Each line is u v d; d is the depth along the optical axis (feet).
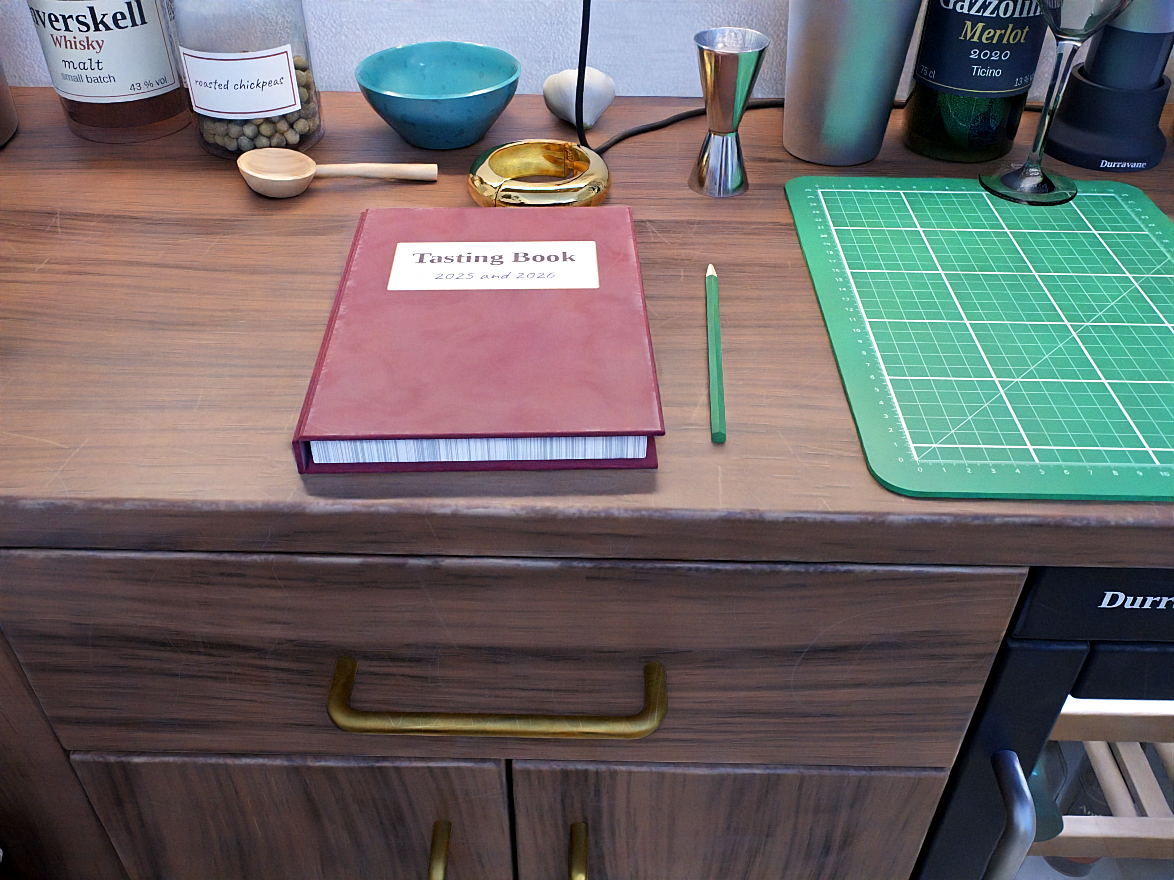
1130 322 1.696
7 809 1.943
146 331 1.666
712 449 1.443
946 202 2.040
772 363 1.611
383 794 1.764
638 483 1.385
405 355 1.502
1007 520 1.343
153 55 2.169
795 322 1.706
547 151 2.134
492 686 1.578
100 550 1.421
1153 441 1.450
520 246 1.765
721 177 2.055
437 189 2.088
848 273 1.814
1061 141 2.214
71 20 2.071
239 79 2.062
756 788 1.734
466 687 1.580
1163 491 1.366
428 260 1.724
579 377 1.463
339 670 1.519
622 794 1.752
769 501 1.359
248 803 1.788
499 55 2.298
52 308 1.719
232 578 1.440
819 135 2.154
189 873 1.938
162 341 1.644
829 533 1.358
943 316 1.705
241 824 1.830
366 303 1.614
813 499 1.363
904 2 1.975
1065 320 1.699
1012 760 1.792
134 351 1.621
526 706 1.607
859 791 1.735
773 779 1.717
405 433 1.359
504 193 1.932
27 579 1.448
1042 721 1.756
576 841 1.780
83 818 1.958
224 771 1.730
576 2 2.438
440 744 1.672
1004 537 1.357
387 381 1.451
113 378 1.563
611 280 1.677
